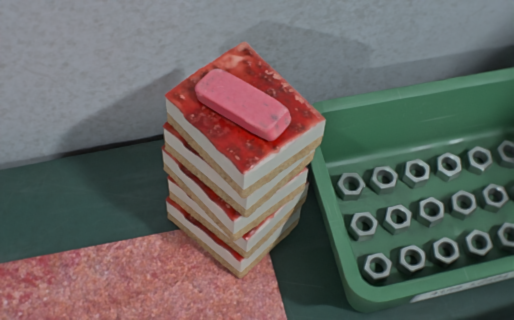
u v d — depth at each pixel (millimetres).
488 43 651
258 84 495
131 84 587
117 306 575
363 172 633
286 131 478
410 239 608
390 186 616
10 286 578
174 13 529
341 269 576
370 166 636
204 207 542
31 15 496
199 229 577
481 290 594
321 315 581
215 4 530
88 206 614
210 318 573
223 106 473
